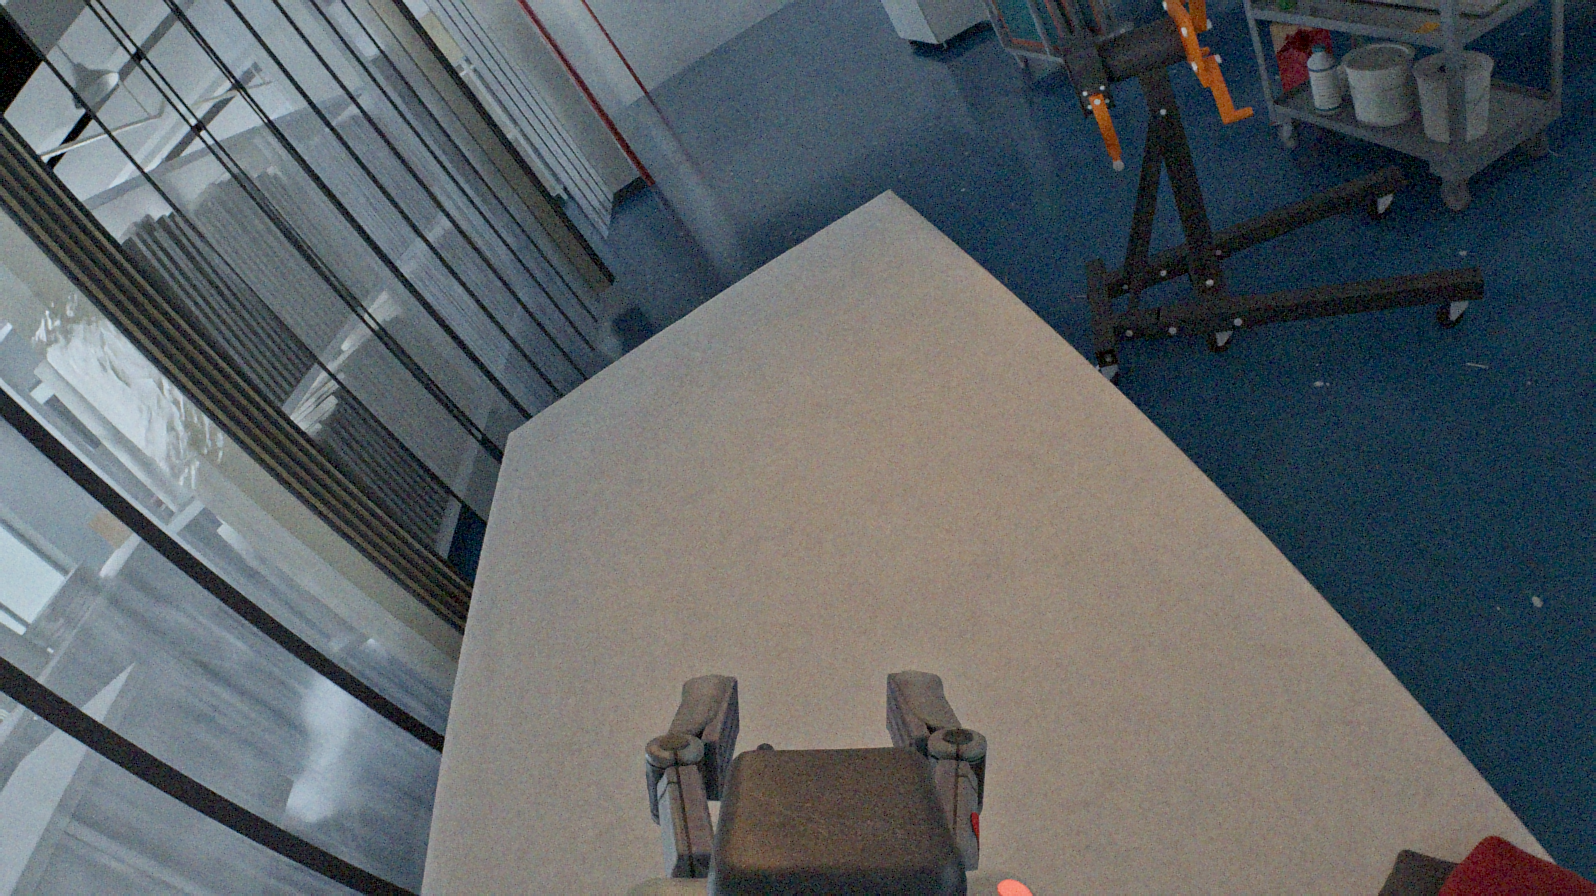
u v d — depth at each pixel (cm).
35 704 75.9
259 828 99.0
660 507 119.7
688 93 1017.8
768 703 80.0
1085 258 243.4
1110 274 206.1
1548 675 89.8
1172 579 64.6
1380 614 115.4
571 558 123.4
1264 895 42.3
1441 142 161.7
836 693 76.3
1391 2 158.7
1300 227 182.7
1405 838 39.1
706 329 159.9
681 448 129.5
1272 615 56.3
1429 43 138.6
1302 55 217.3
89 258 108.6
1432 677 102.4
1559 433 112.5
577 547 124.8
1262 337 177.0
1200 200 167.0
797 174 468.3
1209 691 55.3
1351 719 46.8
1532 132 148.2
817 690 77.9
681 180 625.4
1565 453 109.4
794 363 129.7
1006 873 8.4
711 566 102.5
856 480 99.2
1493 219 154.4
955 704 68.0
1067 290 236.5
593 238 644.7
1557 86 141.0
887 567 85.4
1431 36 136.8
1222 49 300.4
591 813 80.9
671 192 612.1
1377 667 48.0
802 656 82.5
